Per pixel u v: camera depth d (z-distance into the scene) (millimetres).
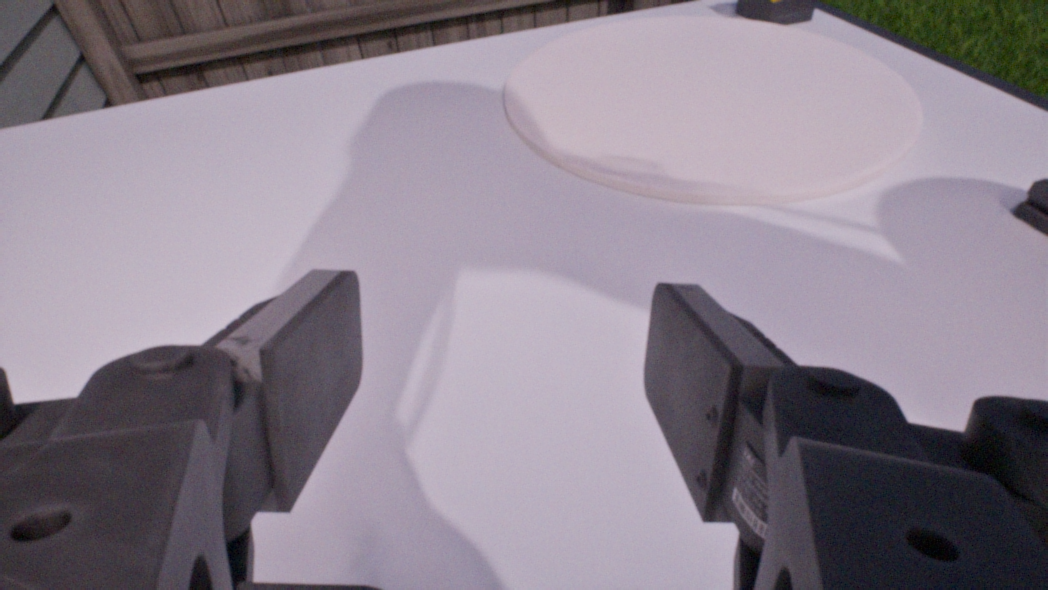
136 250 437
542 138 509
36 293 406
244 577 56
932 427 62
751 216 429
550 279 390
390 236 433
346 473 292
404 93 615
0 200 501
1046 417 51
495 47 697
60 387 342
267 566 259
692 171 459
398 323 367
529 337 353
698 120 519
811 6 696
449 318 368
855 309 356
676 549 256
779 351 81
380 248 423
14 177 530
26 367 355
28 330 379
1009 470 51
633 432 301
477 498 279
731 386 66
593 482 282
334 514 276
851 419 53
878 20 2699
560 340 350
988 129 505
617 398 317
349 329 95
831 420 52
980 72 595
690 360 80
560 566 253
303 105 607
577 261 402
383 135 549
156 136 574
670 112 533
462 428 308
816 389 57
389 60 684
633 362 334
